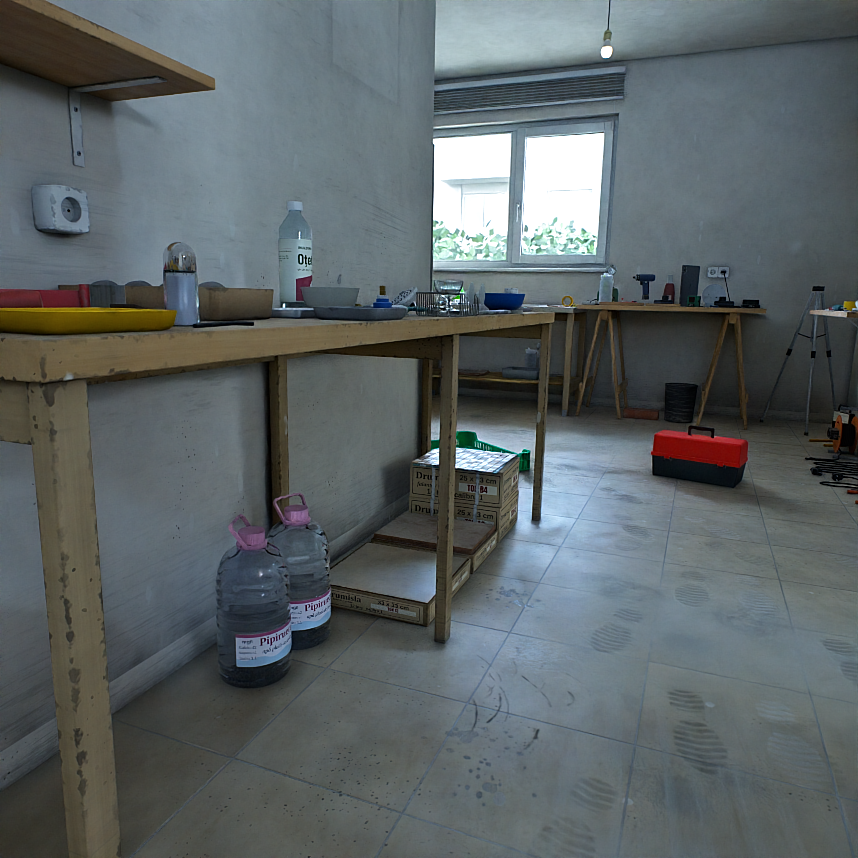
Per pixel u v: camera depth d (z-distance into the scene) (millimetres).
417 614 1732
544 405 2491
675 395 4733
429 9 2446
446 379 1529
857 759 1257
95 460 1251
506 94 5311
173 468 1442
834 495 3013
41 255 1113
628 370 5313
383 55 2152
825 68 4515
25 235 1083
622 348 5240
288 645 1482
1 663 1112
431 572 1920
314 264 1885
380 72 2144
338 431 2099
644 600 1910
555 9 4109
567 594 1939
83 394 610
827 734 1328
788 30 4351
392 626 1729
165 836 1046
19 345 567
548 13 4168
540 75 5137
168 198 1360
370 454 2324
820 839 1066
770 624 1782
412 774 1193
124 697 1370
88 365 604
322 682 1471
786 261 4786
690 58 4799
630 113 5003
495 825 1081
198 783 1160
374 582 1844
